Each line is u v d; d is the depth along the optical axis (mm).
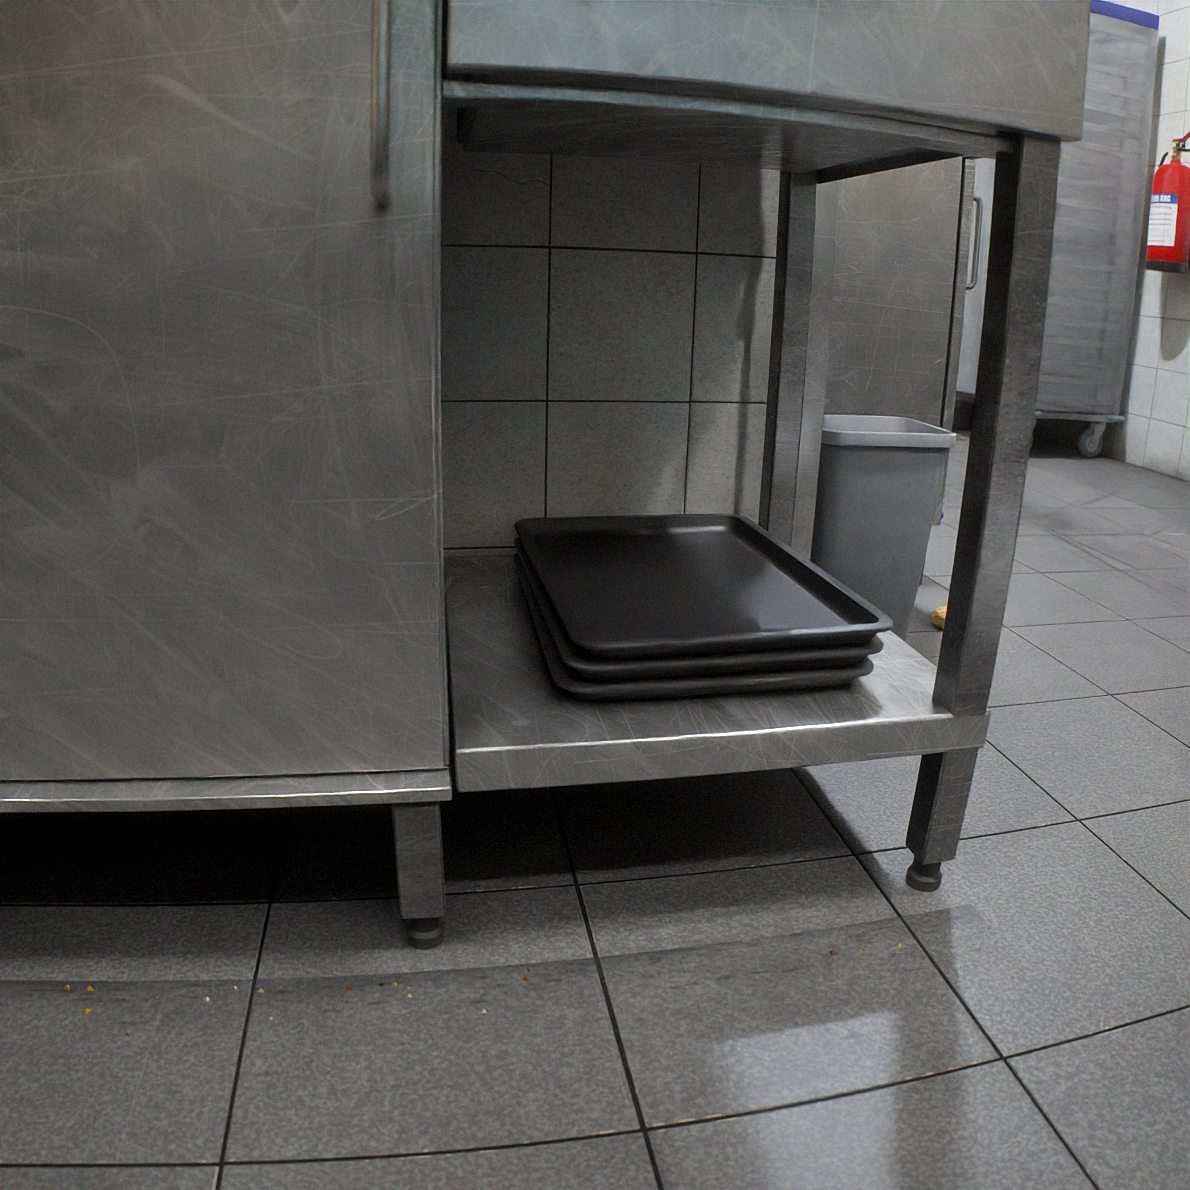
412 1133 588
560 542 1126
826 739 781
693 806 1022
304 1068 637
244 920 797
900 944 789
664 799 1035
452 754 1119
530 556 1002
